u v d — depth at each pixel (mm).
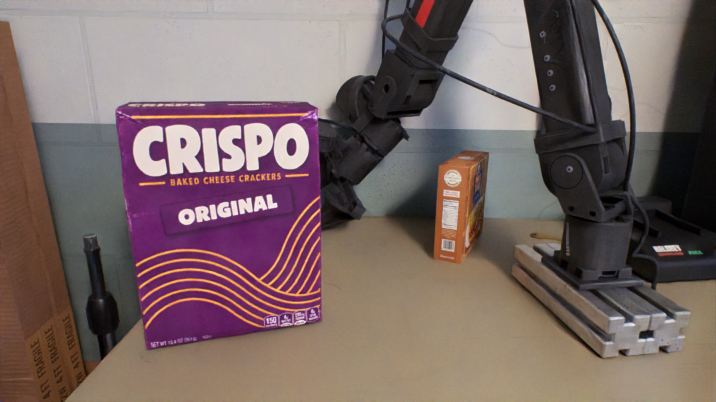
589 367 400
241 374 385
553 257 502
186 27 724
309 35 724
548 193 790
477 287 544
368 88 656
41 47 737
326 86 746
